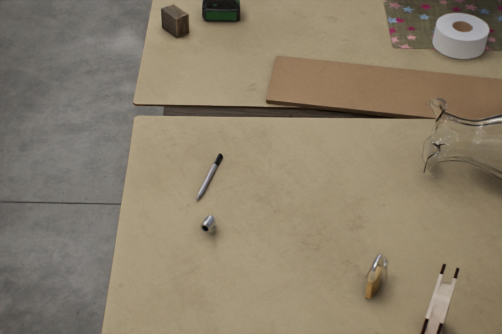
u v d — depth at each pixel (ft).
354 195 5.095
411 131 5.574
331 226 4.892
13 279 8.262
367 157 5.364
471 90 6.993
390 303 4.470
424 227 4.903
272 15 7.892
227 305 4.435
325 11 7.968
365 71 7.166
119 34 11.628
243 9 7.961
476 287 4.568
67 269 8.375
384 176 5.231
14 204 9.054
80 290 8.176
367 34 7.680
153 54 7.357
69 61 11.108
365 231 4.868
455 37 7.312
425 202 5.063
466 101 6.876
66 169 9.498
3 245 8.600
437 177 5.235
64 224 8.845
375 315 4.407
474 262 4.705
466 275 4.631
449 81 7.083
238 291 4.509
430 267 4.669
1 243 8.620
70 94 10.562
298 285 4.550
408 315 4.412
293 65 7.209
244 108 6.835
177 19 7.439
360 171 5.261
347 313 4.413
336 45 7.531
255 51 7.429
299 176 5.213
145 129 5.527
